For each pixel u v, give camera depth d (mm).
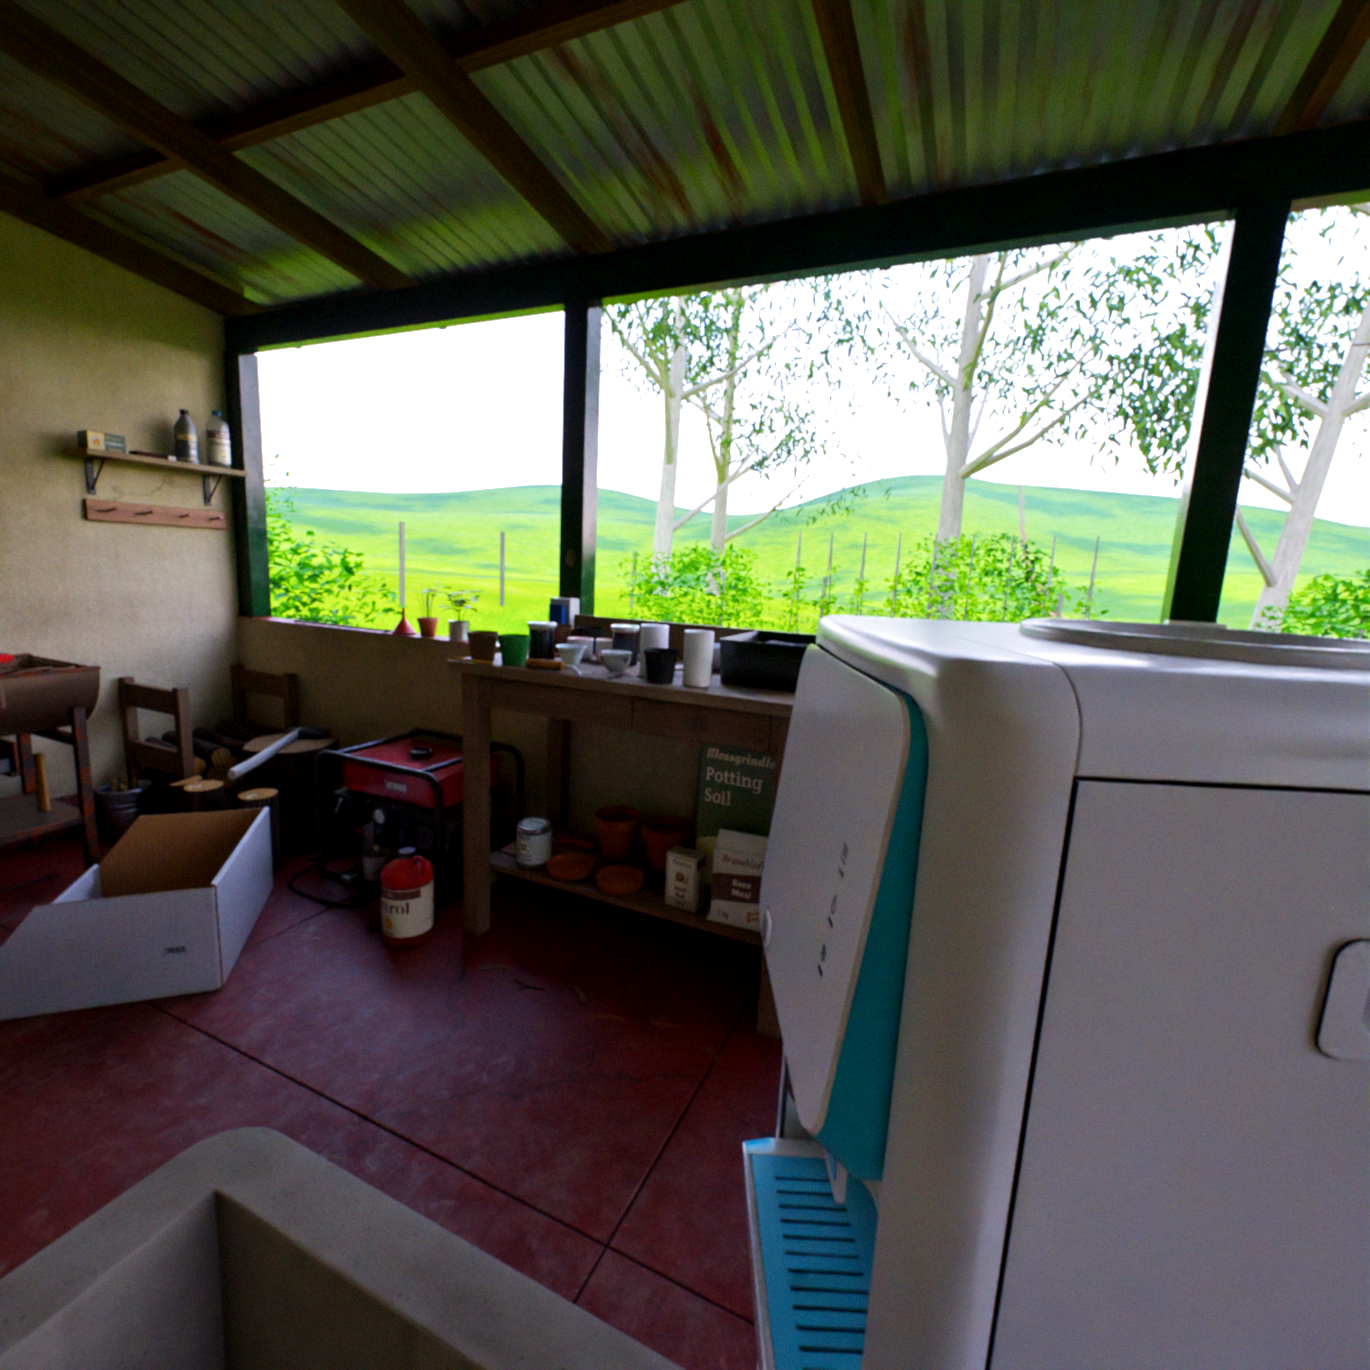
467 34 1626
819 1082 318
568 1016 1766
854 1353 464
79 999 1695
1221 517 1618
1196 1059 268
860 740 338
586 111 1856
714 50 1630
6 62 1887
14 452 2444
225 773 2889
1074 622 472
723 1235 1203
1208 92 1601
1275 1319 287
